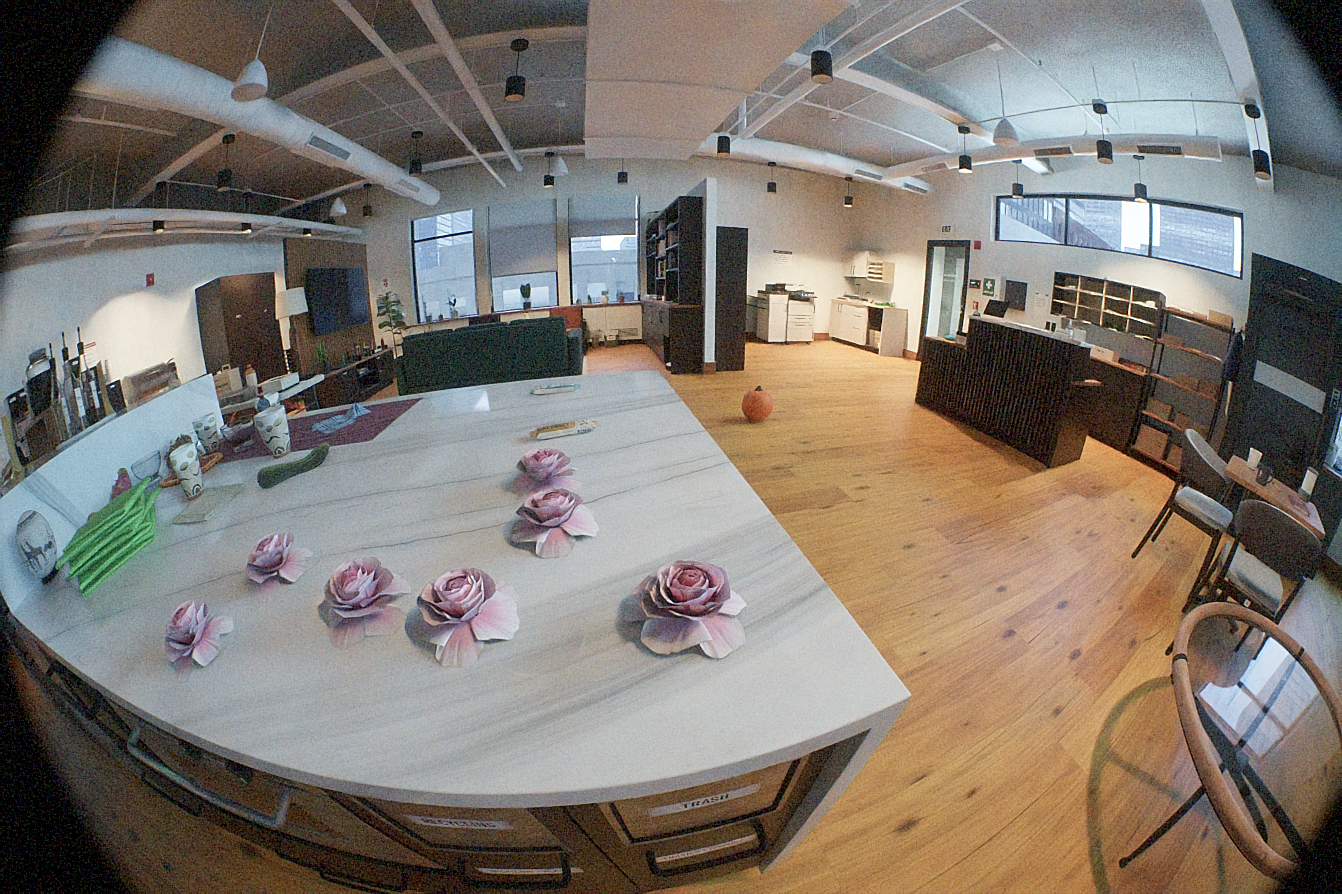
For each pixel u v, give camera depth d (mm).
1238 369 1230
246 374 1923
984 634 1224
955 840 579
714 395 4104
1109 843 357
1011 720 867
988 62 1891
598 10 1361
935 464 2631
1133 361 2832
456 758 191
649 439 711
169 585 211
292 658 217
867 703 247
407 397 1018
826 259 7678
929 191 5024
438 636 272
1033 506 2047
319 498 475
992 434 3163
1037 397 2621
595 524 462
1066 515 1919
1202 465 1000
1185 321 2063
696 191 4457
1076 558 1537
